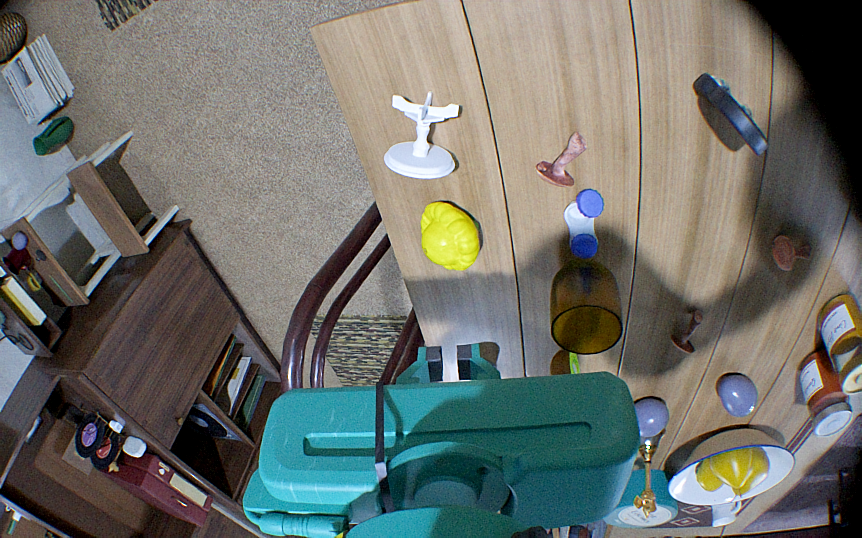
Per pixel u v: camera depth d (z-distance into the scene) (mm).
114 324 1327
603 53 280
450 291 557
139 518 1883
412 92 366
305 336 639
